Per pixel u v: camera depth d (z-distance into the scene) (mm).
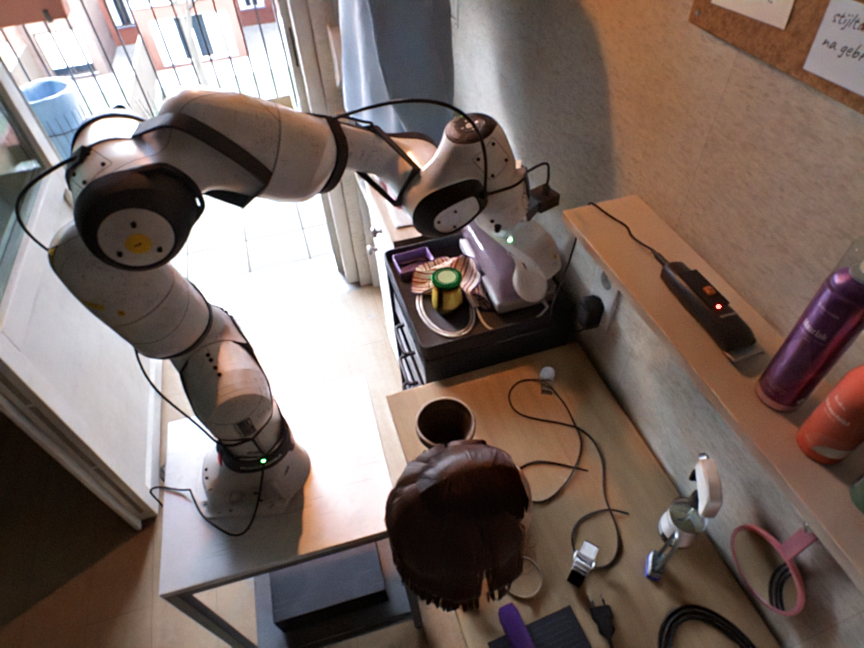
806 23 537
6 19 2578
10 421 2069
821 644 754
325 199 2286
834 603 713
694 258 782
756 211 678
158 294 642
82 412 1487
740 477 839
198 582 933
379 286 2528
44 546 1731
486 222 831
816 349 526
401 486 646
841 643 717
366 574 1408
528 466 1048
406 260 1381
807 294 636
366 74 1217
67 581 1655
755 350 647
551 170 1190
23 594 1630
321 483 1054
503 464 646
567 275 1249
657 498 995
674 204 826
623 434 1090
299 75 1899
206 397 738
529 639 810
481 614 871
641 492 1004
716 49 671
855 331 497
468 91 1559
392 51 999
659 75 783
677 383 939
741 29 614
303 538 981
